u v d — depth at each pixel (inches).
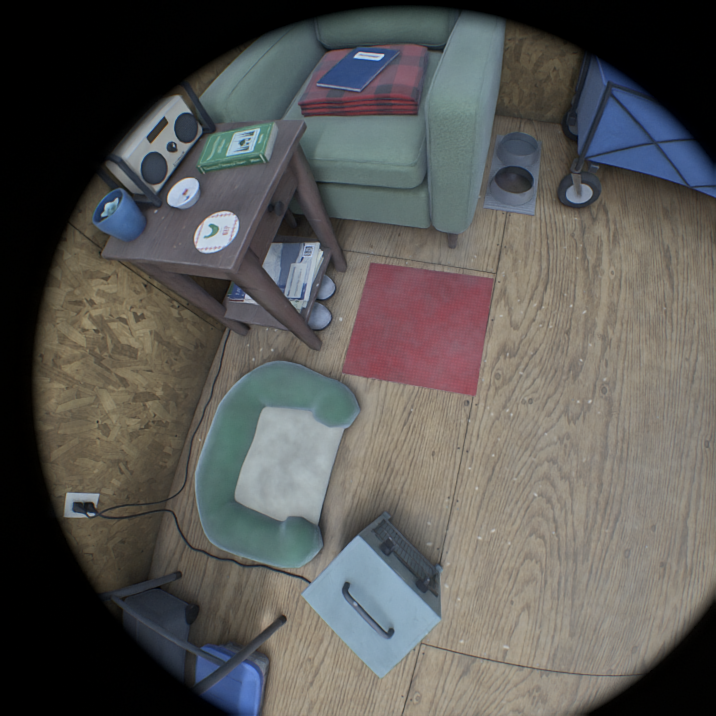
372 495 39.49
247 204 24.86
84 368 27.42
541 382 41.18
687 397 38.87
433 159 30.86
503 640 33.98
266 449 39.51
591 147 36.71
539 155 50.62
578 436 39.06
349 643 24.14
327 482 38.90
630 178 48.32
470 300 44.70
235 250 23.72
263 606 37.07
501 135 52.43
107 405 30.71
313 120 33.64
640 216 46.27
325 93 32.01
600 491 37.18
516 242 46.72
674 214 45.95
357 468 40.47
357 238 49.31
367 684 33.84
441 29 32.85
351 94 31.47
